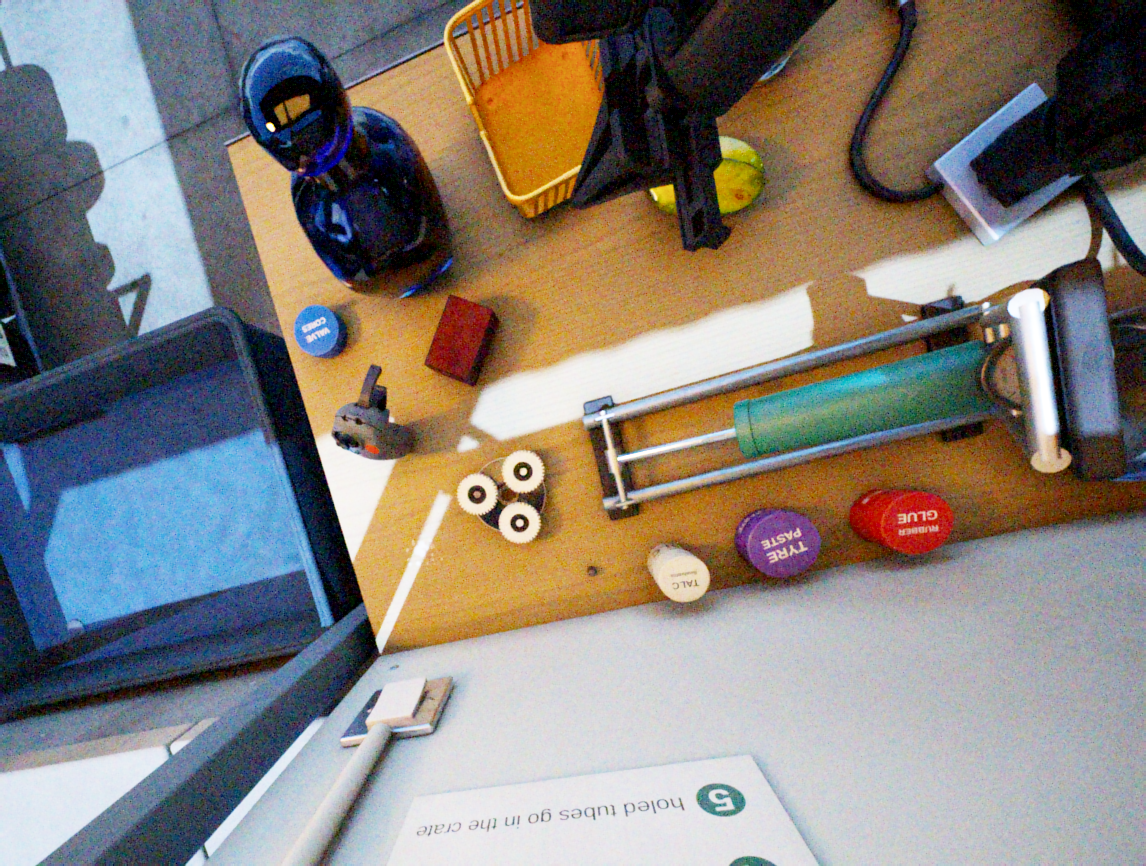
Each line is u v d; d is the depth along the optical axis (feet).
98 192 5.067
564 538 1.810
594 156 0.945
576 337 1.696
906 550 1.463
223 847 1.047
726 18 0.638
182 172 4.876
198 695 2.464
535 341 1.722
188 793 1.093
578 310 1.682
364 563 1.968
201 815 1.111
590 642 1.582
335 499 1.948
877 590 1.403
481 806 0.945
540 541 1.828
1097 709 0.792
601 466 1.722
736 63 0.677
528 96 1.600
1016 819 0.652
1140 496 1.481
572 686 1.329
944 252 1.475
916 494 1.436
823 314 1.555
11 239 5.329
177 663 2.658
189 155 4.837
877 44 1.428
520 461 1.710
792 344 1.583
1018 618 1.090
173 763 1.195
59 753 2.124
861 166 1.456
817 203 1.513
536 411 1.758
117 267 5.157
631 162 0.789
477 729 1.243
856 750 0.842
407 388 1.829
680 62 0.700
